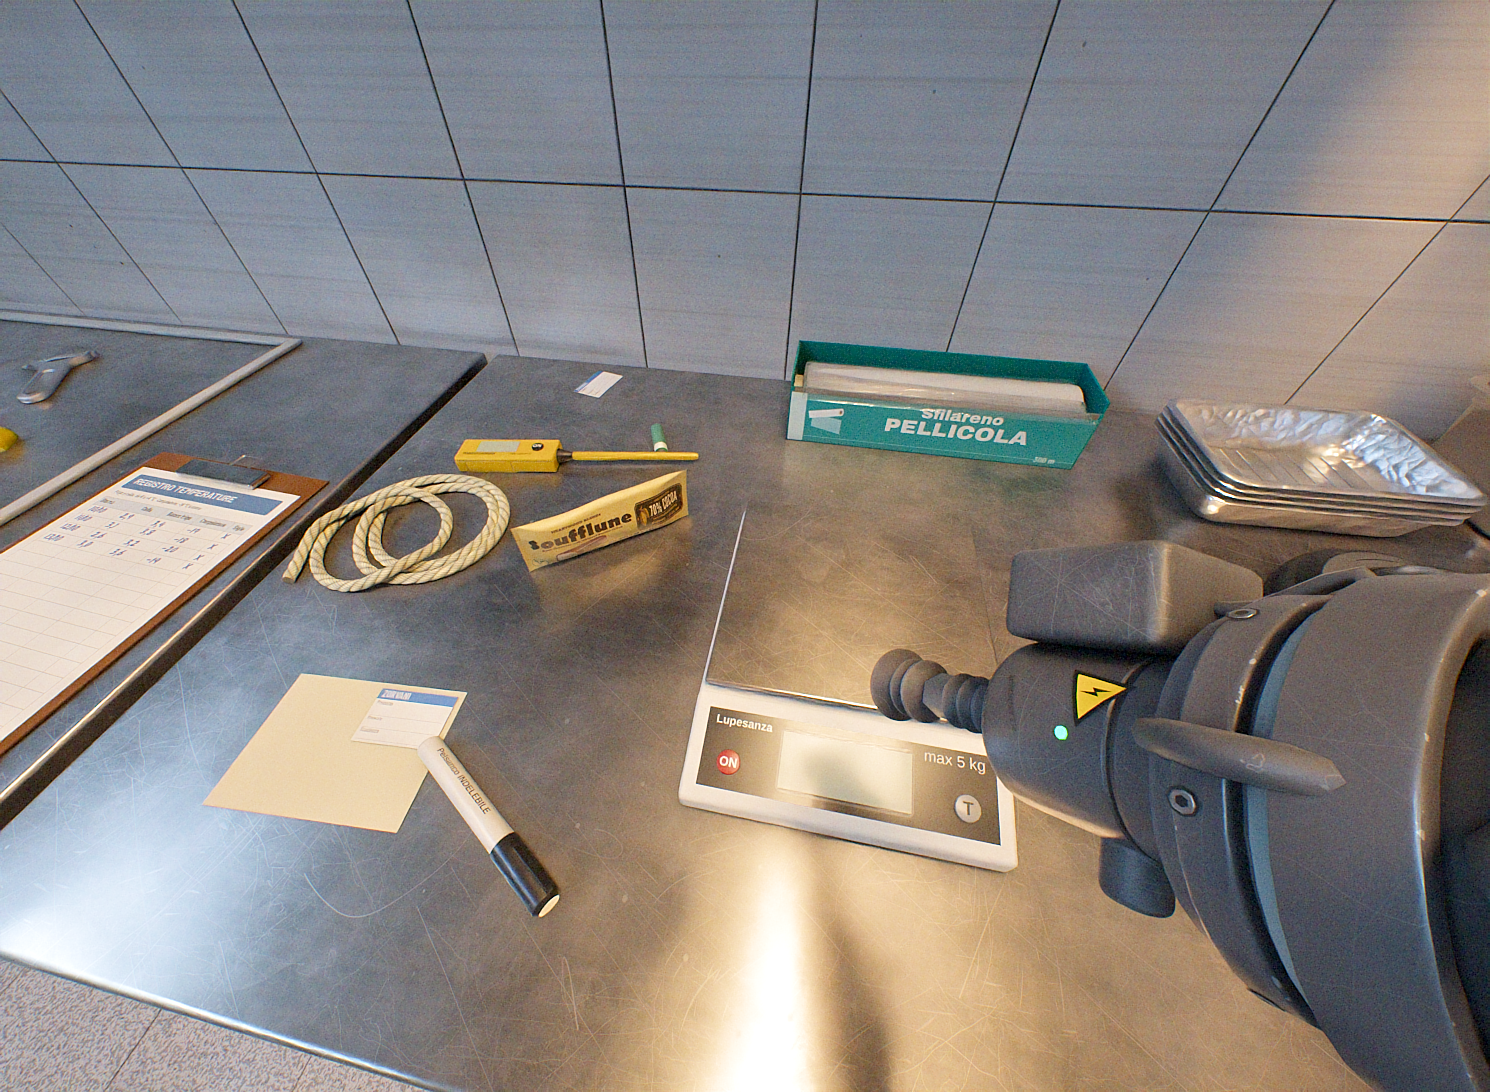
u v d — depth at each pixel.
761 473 0.568
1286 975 0.068
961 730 0.329
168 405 0.672
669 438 0.615
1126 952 0.282
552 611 0.441
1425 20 0.407
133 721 0.376
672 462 0.583
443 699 0.384
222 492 0.546
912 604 0.383
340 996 0.271
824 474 0.566
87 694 0.391
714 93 0.521
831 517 0.448
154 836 0.324
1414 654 0.059
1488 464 0.493
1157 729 0.076
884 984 0.273
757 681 0.341
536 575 0.469
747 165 0.559
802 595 0.390
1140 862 0.099
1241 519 0.495
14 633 0.425
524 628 0.430
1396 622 0.063
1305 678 0.065
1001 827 0.302
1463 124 0.442
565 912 0.296
